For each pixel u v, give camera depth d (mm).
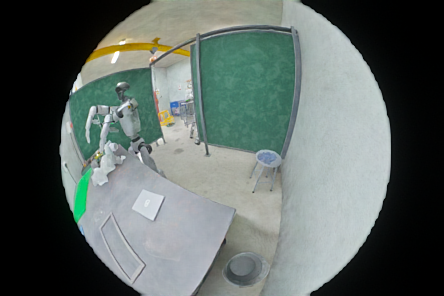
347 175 177
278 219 772
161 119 4462
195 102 1382
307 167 582
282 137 1145
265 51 662
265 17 556
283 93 869
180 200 229
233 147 1524
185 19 609
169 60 2737
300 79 683
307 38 243
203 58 921
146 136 1665
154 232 140
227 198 1050
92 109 165
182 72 3466
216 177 1326
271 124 1121
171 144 2166
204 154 1790
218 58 879
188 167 1499
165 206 208
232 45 728
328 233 150
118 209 151
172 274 64
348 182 162
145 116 1531
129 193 216
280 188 1102
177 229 161
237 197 1056
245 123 1249
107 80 470
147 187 252
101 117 632
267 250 523
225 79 1020
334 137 301
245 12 514
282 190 1047
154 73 3049
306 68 511
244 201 1006
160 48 1280
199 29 1125
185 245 132
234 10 479
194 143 2156
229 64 893
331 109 310
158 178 290
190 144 2125
